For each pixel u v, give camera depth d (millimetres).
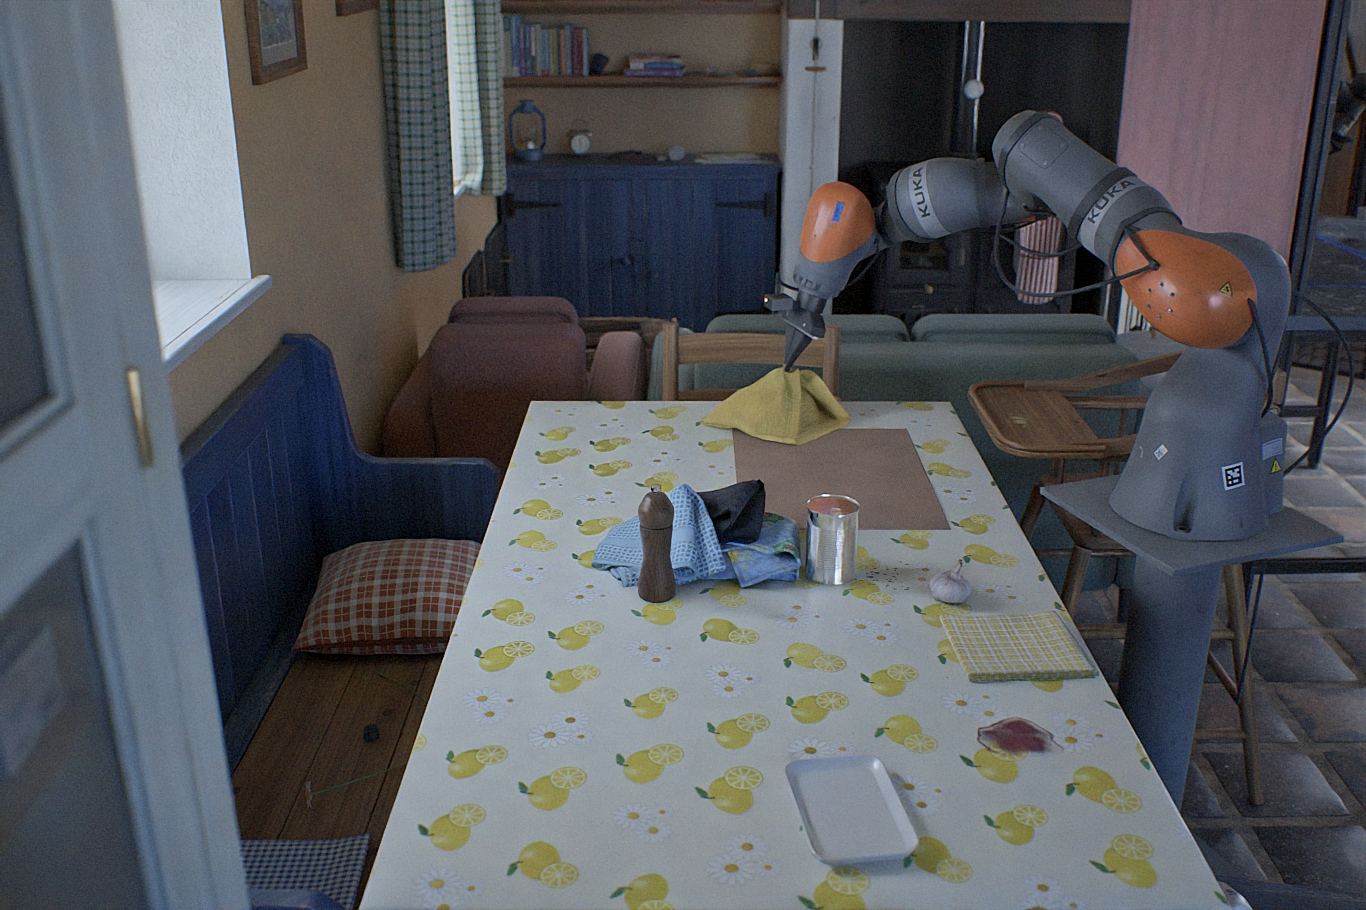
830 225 2374
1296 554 3717
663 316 5400
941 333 3110
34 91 578
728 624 1781
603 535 2048
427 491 2582
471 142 4335
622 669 1671
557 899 1267
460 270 4439
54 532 601
